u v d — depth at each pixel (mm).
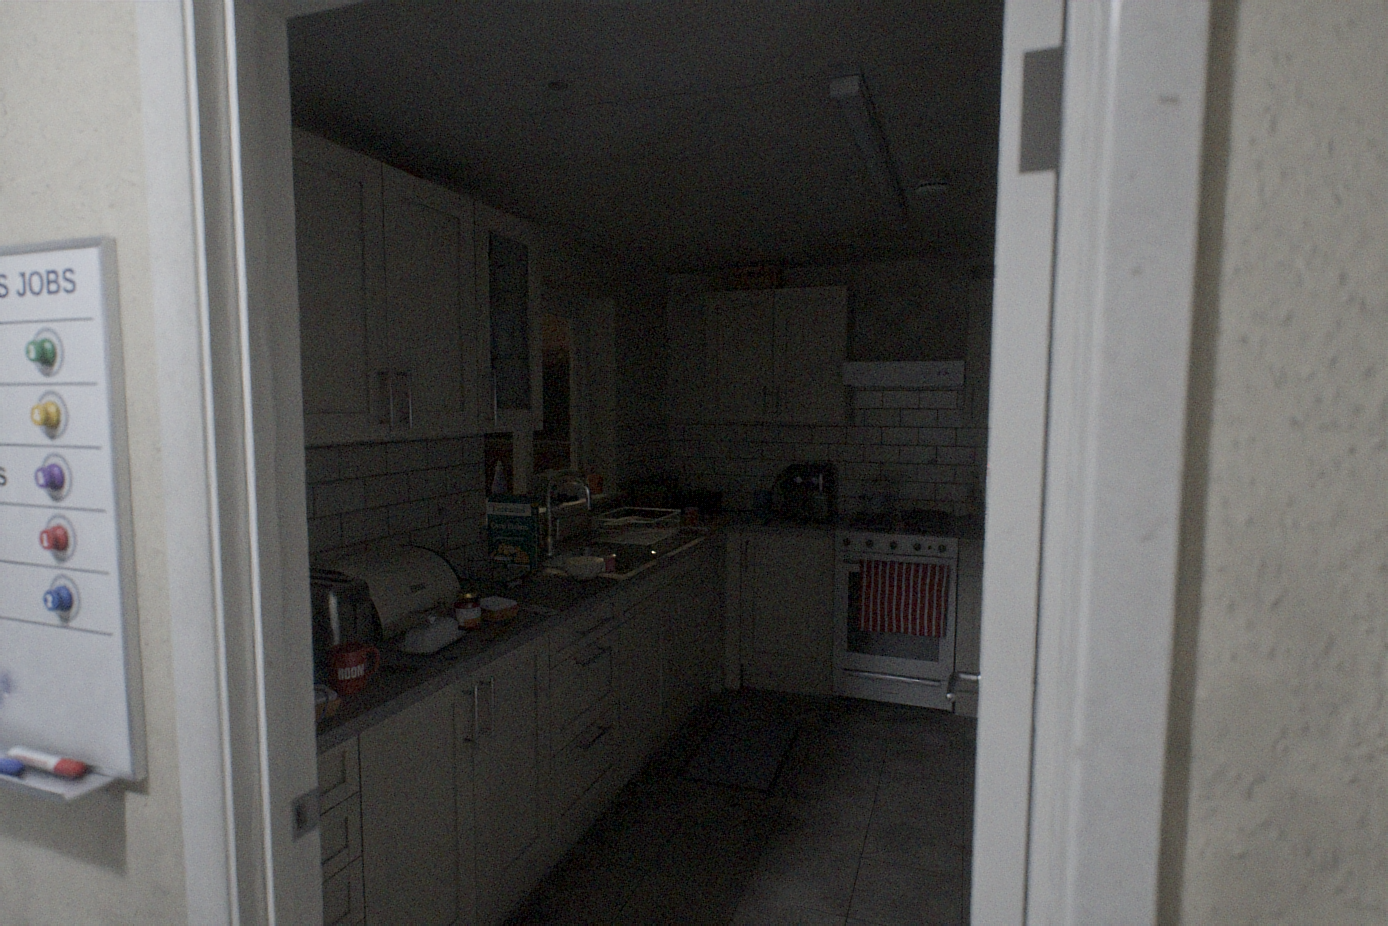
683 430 4822
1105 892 550
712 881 2532
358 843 1662
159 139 804
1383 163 474
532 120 2161
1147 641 527
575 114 2115
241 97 838
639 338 4410
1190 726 535
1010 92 655
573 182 2771
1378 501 489
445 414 2295
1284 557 508
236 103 833
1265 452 507
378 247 2013
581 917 2352
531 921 2333
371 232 1988
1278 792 521
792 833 2815
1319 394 495
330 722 1564
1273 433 505
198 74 803
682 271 4647
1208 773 534
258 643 887
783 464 4620
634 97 1995
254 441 868
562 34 1655
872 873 2578
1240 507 515
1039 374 664
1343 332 488
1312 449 498
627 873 2573
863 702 4028
